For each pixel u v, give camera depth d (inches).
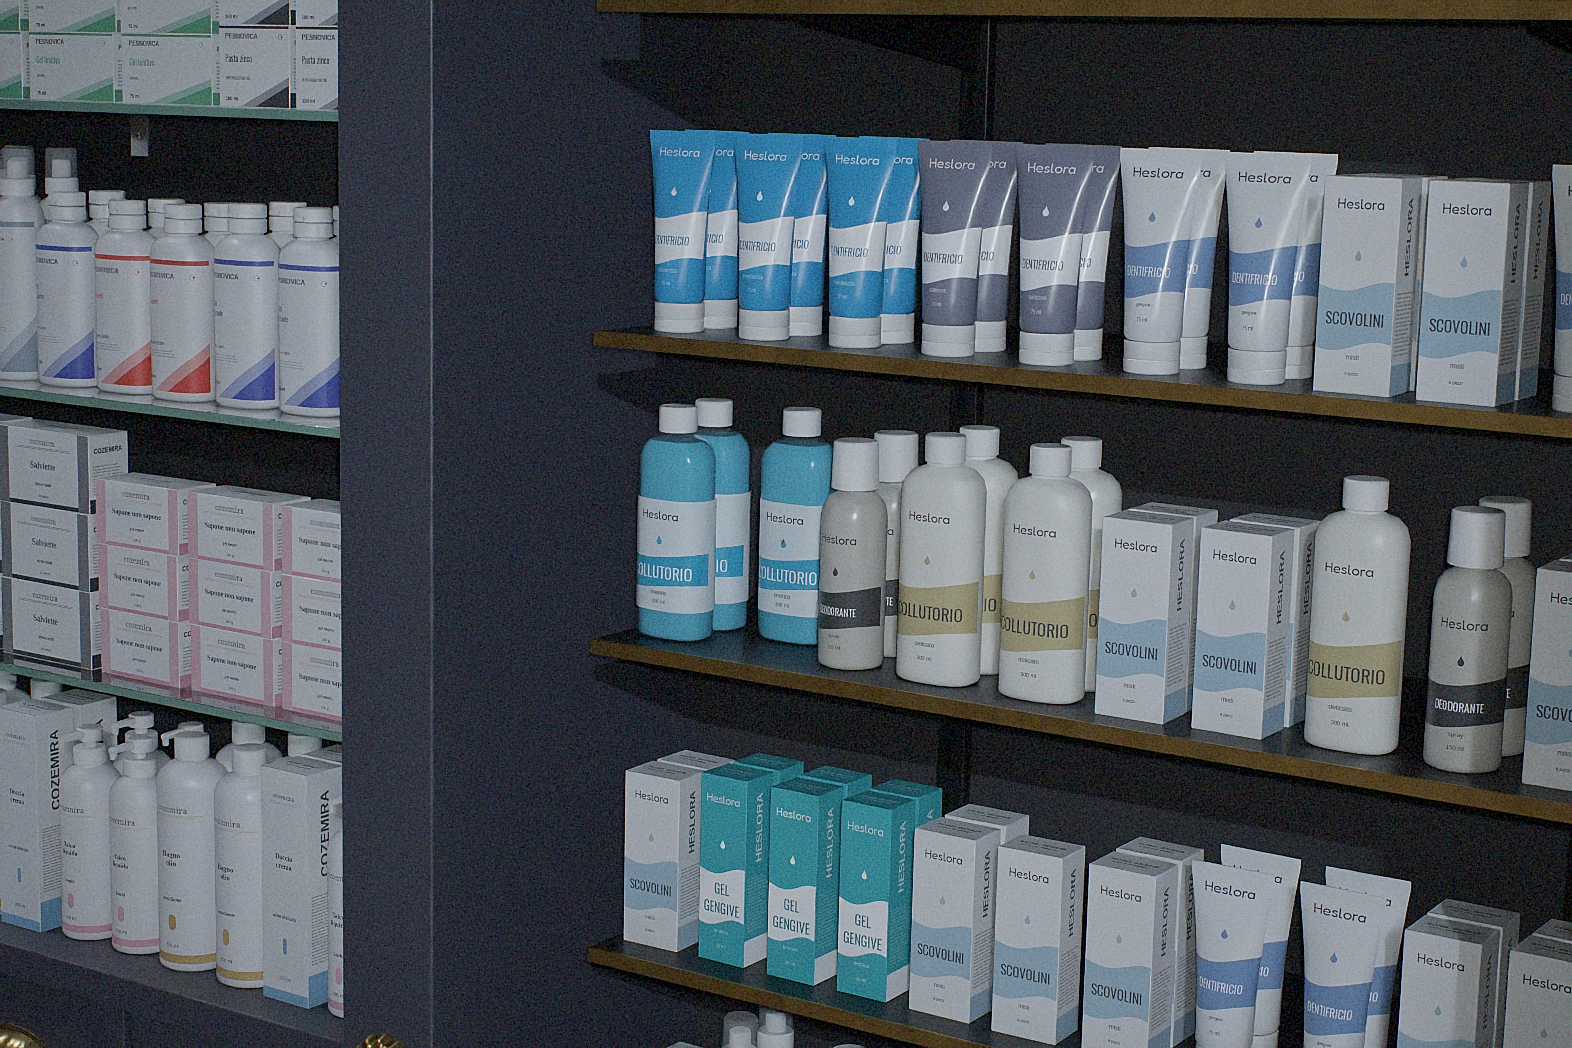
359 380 80.33
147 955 92.35
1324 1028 69.76
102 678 106.62
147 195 101.66
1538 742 65.63
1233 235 68.82
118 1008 90.41
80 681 90.36
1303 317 69.83
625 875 82.18
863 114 86.19
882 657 77.25
